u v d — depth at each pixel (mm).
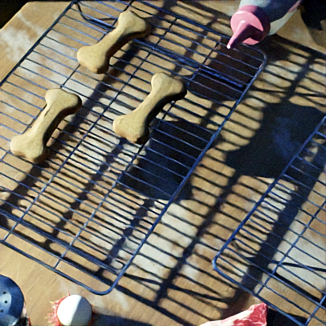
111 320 858
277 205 930
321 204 930
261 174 953
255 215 924
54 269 859
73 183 951
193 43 1064
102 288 878
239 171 956
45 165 965
